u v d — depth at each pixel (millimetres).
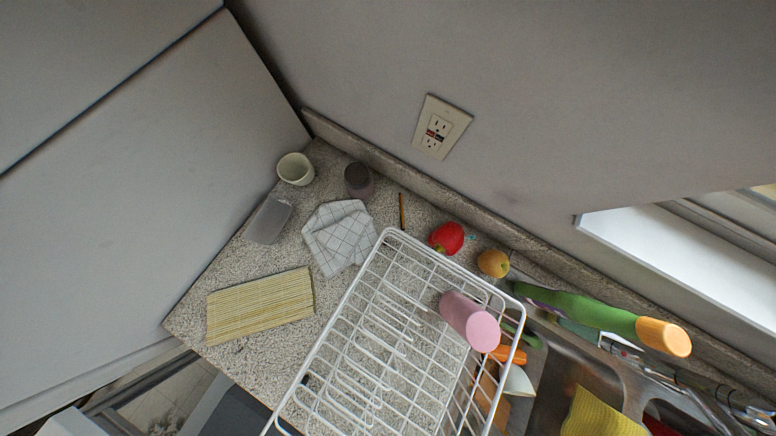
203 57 237
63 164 187
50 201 191
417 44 177
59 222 204
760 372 330
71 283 238
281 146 433
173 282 367
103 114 192
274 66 350
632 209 263
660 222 260
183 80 232
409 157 374
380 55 208
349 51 227
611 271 338
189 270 386
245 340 383
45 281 217
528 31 130
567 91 147
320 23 214
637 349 405
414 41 176
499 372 518
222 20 235
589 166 190
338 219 454
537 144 200
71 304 248
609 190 201
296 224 449
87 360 302
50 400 285
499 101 182
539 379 539
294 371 373
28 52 146
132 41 185
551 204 269
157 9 188
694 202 247
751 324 234
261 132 367
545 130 182
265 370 371
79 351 285
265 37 290
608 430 381
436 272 437
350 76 263
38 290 216
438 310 416
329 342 389
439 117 234
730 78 103
